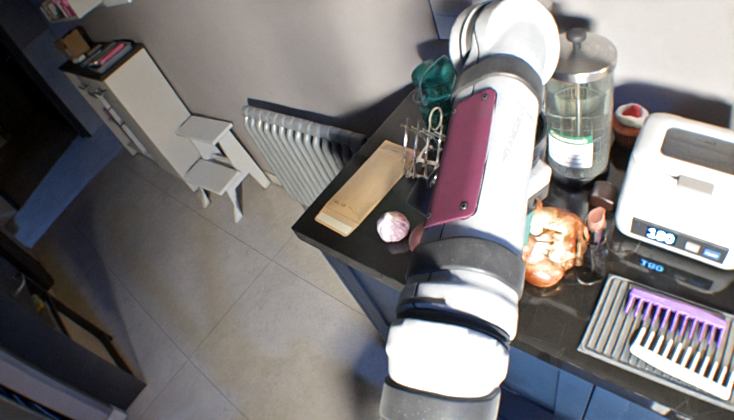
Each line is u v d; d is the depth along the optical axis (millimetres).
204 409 1687
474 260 180
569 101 603
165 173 2971
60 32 3191
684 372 469
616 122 720
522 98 227
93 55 2313
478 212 194
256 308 1947
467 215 194
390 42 1081
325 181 1634
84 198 3202
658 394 478
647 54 681
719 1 528
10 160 4662
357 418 1483
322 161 1521
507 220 195
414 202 326
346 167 951
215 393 1723
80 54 2553
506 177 203
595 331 557
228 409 1656
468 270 180
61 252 2828
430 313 176
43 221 3241
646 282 577
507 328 176
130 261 2474
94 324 2230
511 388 905
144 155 3243
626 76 742
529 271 620
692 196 527
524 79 230
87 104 3846
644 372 498
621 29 680
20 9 3094
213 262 2230
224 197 2552
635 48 688
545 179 346
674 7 587
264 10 1294
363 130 1488
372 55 1163
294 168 1739
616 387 513
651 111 758
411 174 850
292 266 2039
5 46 3225
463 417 159
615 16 670
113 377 1708
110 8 2069
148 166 3129
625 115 704
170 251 2404
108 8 2087
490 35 247
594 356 540
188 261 2299
